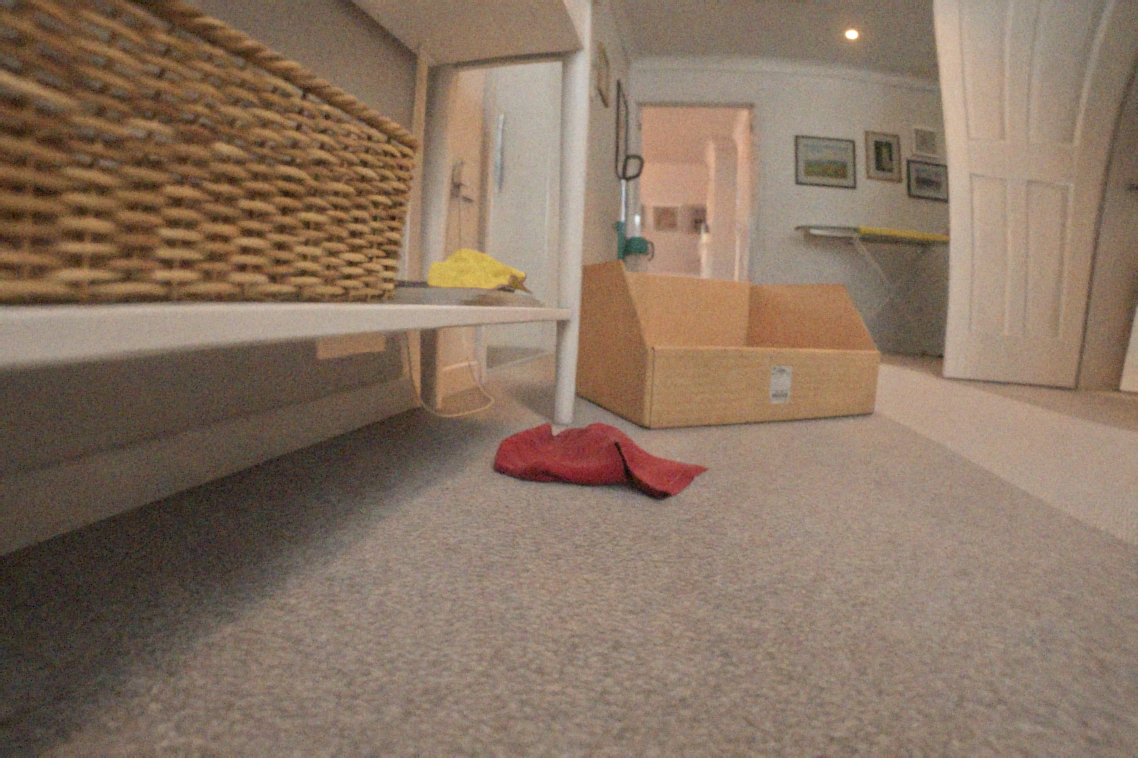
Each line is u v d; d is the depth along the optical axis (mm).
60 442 341
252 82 203
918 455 700
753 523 473
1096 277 1544
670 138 5982
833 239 3577
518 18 696
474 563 387
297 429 653
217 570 330
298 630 277
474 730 214
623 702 237
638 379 876
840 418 990
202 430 499
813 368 963
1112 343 1560
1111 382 1574
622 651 282
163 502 431
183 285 199
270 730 192
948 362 1809
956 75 1636
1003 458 637
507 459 624
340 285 313
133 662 213
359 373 812
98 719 174
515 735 212
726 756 193
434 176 888
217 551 358
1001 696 200
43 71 118
